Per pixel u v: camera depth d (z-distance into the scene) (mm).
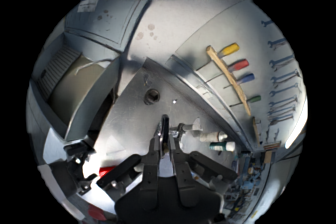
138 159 83
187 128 346
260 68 213
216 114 658
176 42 341
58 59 240
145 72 508
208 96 520
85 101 311
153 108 492
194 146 583
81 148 122
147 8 190
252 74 242
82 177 103
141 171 88
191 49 330
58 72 267
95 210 387
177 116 558
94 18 163
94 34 269
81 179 96
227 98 494
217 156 706
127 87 440
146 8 190
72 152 93
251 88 333
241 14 75
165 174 445
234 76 334
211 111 653
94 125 849
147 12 212
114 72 489
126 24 242
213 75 405
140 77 487
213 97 525
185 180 57
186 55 369
